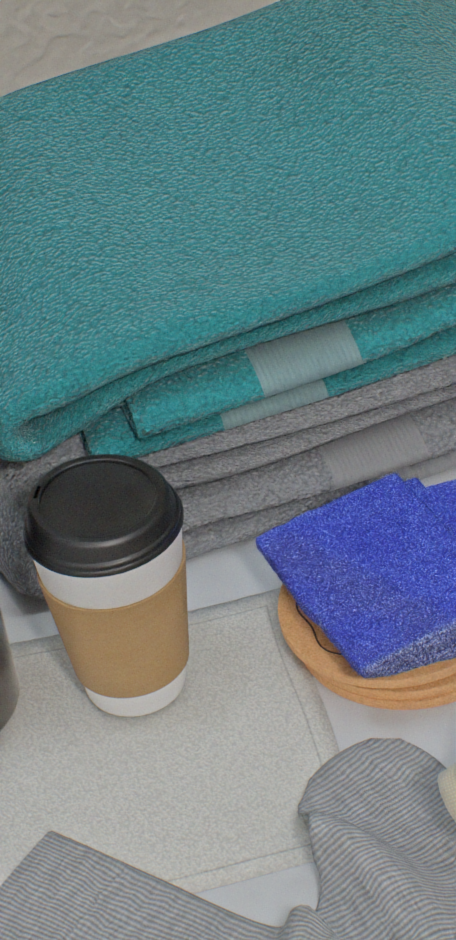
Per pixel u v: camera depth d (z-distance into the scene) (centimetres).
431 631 104.9
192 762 107.4
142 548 102.8
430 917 97.3
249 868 102.7
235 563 116.3
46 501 104.7
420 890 98.4
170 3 146.1
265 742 107.7
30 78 145.9
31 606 115.9
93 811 106.1
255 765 106.8
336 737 107.5
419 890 98.4
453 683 107.8
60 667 112.7
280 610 111.1
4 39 143.8
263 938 99.5
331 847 100.2
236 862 103.0
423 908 97.6
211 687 110.5
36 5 143.2
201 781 106.5
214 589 115.2
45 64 145.7
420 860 101.1
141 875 102.8
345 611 106.6
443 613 105.6
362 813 103.7
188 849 103.8
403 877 98.7
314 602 107.3
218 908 101.1
